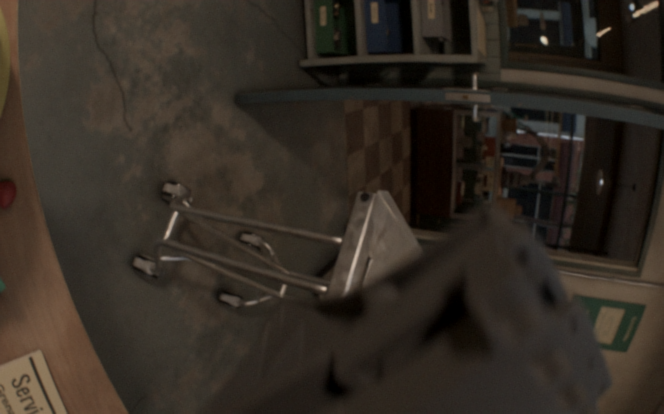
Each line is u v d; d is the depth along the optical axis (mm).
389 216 879
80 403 347
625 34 3811
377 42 1797
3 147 257
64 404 325
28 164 286
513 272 53
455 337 60
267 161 1893
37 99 841
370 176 3058
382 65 2223
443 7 1748
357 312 113
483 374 53
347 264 733
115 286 1193
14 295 279
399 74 2191
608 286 1903
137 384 1286
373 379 78
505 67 1850
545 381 59
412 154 3921
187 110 1396
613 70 4289
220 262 943
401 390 60
